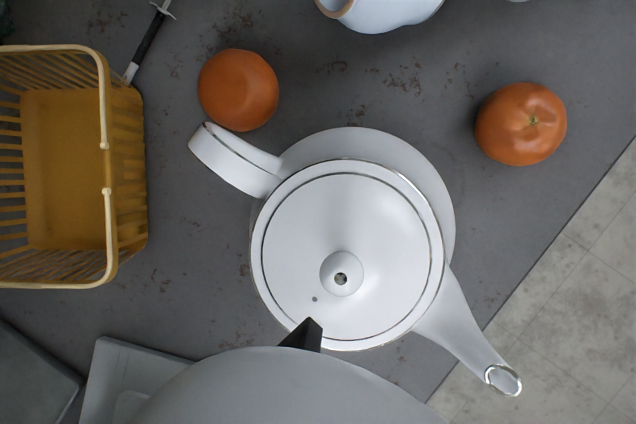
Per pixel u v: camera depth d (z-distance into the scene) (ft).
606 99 1.041
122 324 1.183
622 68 1.033
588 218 3.401
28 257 1.191
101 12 1.124
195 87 1.119
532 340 3.506
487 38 1.053
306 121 1.103
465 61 1.061
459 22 1.055
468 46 1.058
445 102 1.072
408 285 0.619
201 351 1.171
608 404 3.495
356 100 1.089
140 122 1.122
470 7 1.051
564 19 1.036
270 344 1.154
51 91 1.117
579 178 1.060
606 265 3.417
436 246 0.636
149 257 1.163
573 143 1.055
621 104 1.039
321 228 0.609
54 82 1.052
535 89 0.911
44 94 1.128
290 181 0.646
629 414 3.487
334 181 0.624
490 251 1.090
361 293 0.610
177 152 1.135
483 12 1.049
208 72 0.947
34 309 1.201
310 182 0.632
